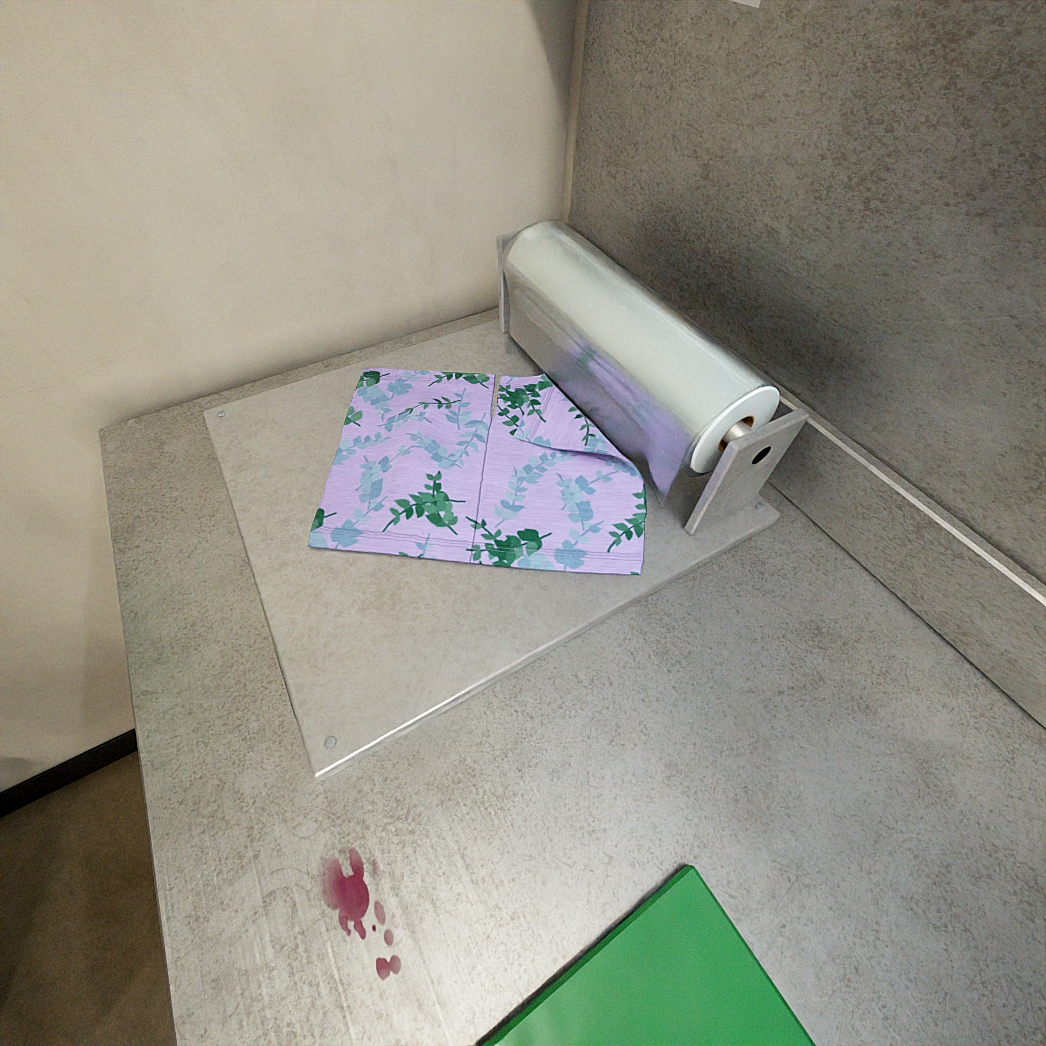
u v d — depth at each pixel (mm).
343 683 417
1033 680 414
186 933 335
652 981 316
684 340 456
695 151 506
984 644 438
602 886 355
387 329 743
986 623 429
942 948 338
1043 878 363
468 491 536
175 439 602
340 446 571
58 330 541
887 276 402
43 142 438
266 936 335
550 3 553
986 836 377
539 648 439
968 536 418
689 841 372
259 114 497
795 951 336
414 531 502
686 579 502
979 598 425
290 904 345
